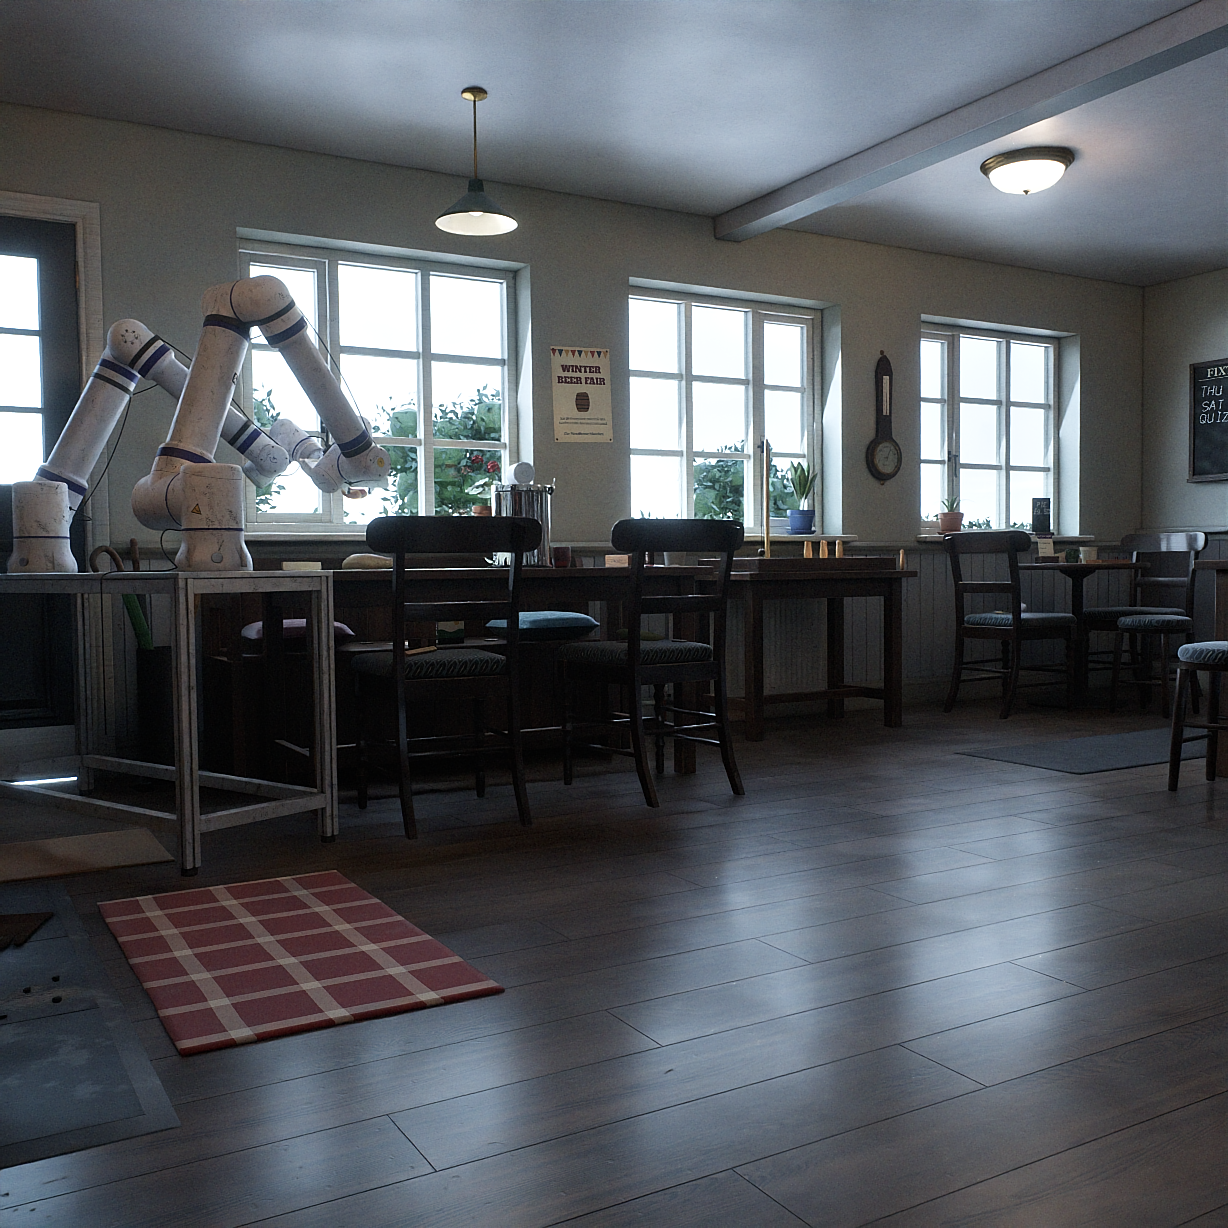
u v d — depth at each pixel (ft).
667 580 14.244
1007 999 6.853
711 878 9.576
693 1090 5.713
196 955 7.750
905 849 10.469
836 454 20.394
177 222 14.898
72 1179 4.945
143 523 11.011
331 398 11.690
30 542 12.181
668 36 12.404
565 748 13.703
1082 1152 5.071
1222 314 22.597
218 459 15.232
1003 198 18.069
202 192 15.034
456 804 12.700
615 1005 6.831
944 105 14.365
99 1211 4.695
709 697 17.888
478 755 13.017
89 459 12.962
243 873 9.910
